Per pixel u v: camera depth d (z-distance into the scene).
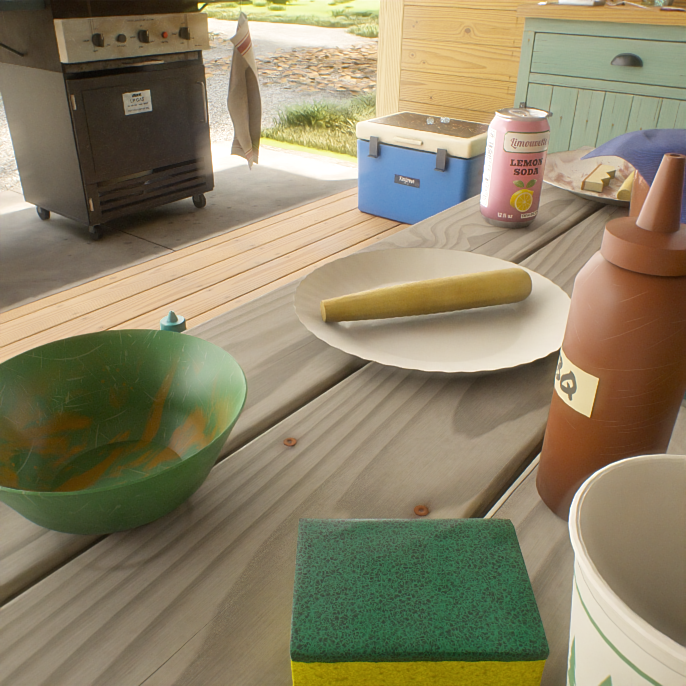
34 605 0.309
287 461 0.401
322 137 4.445
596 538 0.234
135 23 2.529
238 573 0.327
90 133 2.562
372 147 2.928
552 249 0.709
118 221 3.005
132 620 0.302
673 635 0.257
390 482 0.386
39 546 0.340
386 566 0.290
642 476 0.234
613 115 2.298
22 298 2.307
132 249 2.713
